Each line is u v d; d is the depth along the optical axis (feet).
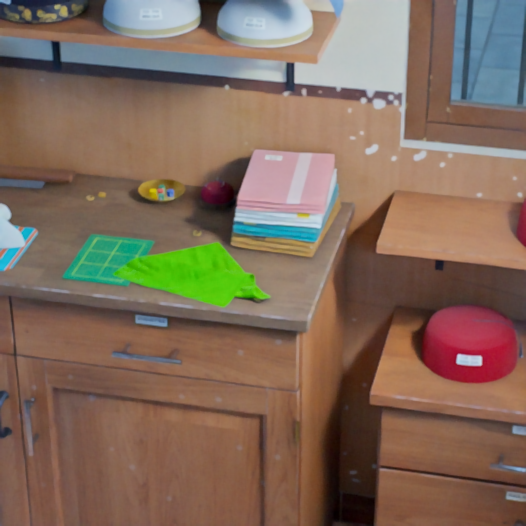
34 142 11.151
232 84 10.576
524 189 10.471
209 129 10.783
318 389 10.494
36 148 11.172
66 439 10.434
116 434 10.302
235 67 10.510
